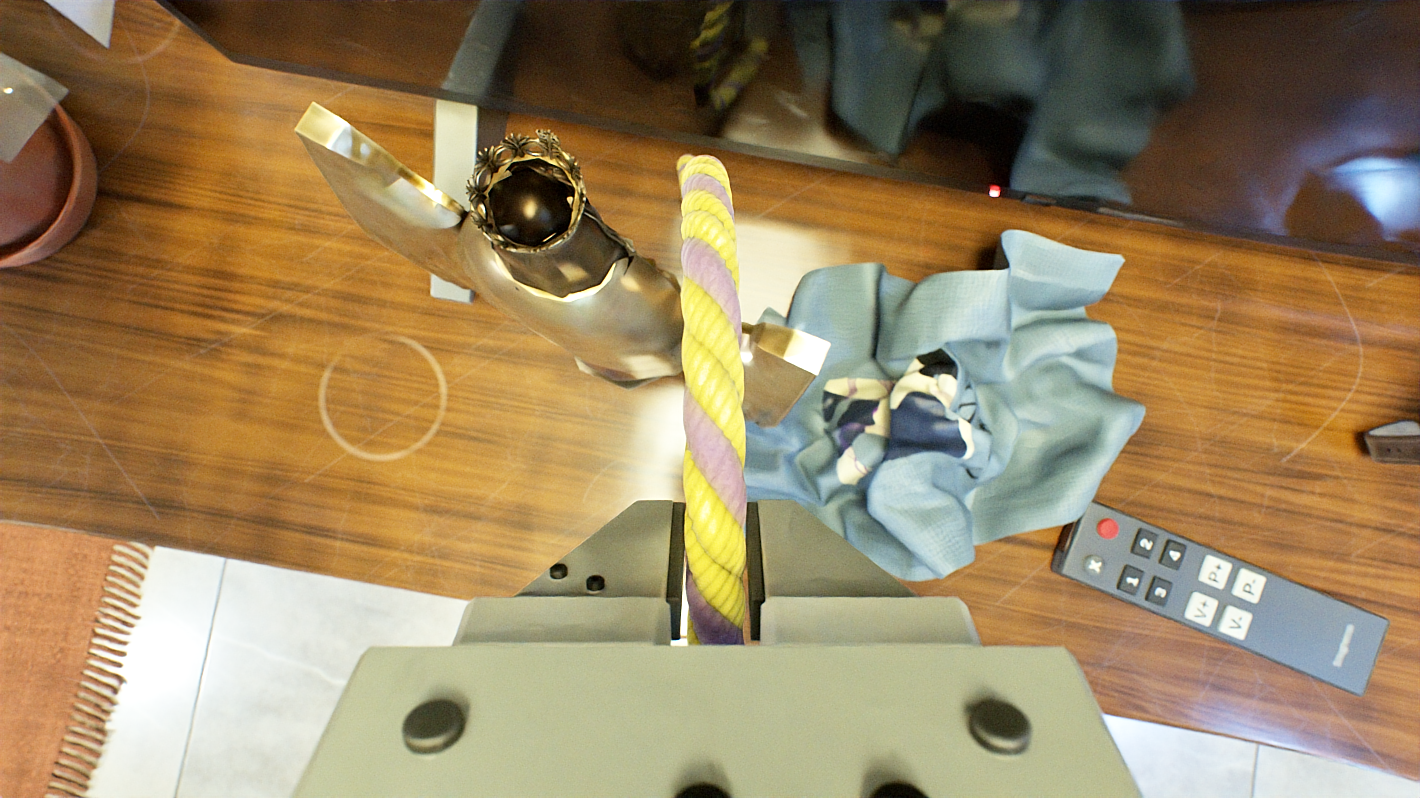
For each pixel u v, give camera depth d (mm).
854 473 484
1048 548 526
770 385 323
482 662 101
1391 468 528
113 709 1034
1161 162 383
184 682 1035
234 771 1031
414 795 86
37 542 1038
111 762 1031
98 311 531
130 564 1041
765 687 98
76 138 512
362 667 101
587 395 530
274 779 1030
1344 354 531
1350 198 389
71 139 510
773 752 90
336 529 526
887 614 118
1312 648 505
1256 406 530
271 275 533
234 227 534
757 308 532
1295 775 1032
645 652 102
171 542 526
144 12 539
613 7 329
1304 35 271
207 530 526
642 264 292
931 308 451
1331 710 522
